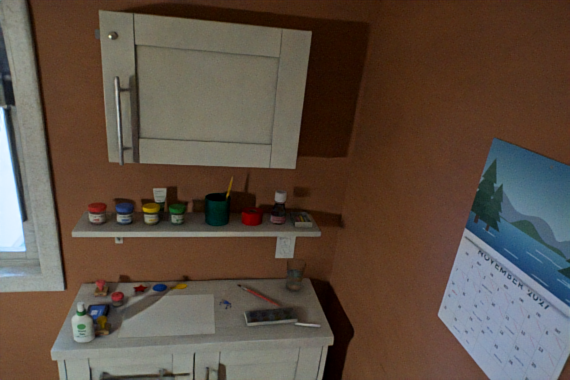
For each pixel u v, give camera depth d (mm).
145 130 1169
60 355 1210
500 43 778
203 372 1350
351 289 1492
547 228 659
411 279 1079
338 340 1618
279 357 1382
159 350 1265
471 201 850
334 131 1460
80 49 1219
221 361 1345
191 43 1090
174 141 1188
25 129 1271
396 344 1153
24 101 1237
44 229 1411
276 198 1430
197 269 1597
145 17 1047
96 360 1257
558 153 647
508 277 739
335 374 1645
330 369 1706
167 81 1125
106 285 1519
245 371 1390
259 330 1363
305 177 1515
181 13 1226
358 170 1449
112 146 1165
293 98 1196
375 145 1315
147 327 1329
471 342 834
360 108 1442
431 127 1003
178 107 1158
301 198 1548
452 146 918
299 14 1283
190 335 1313
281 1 1259
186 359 1316
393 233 1181
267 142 1244
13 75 1208
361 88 1413
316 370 1436
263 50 1128
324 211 1589
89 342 1245
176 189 1448
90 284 1516
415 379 1050
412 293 1073
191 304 1458
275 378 1427
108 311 1385
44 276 1487
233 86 1160
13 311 1535
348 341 1513
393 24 1216
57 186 1373
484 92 820
